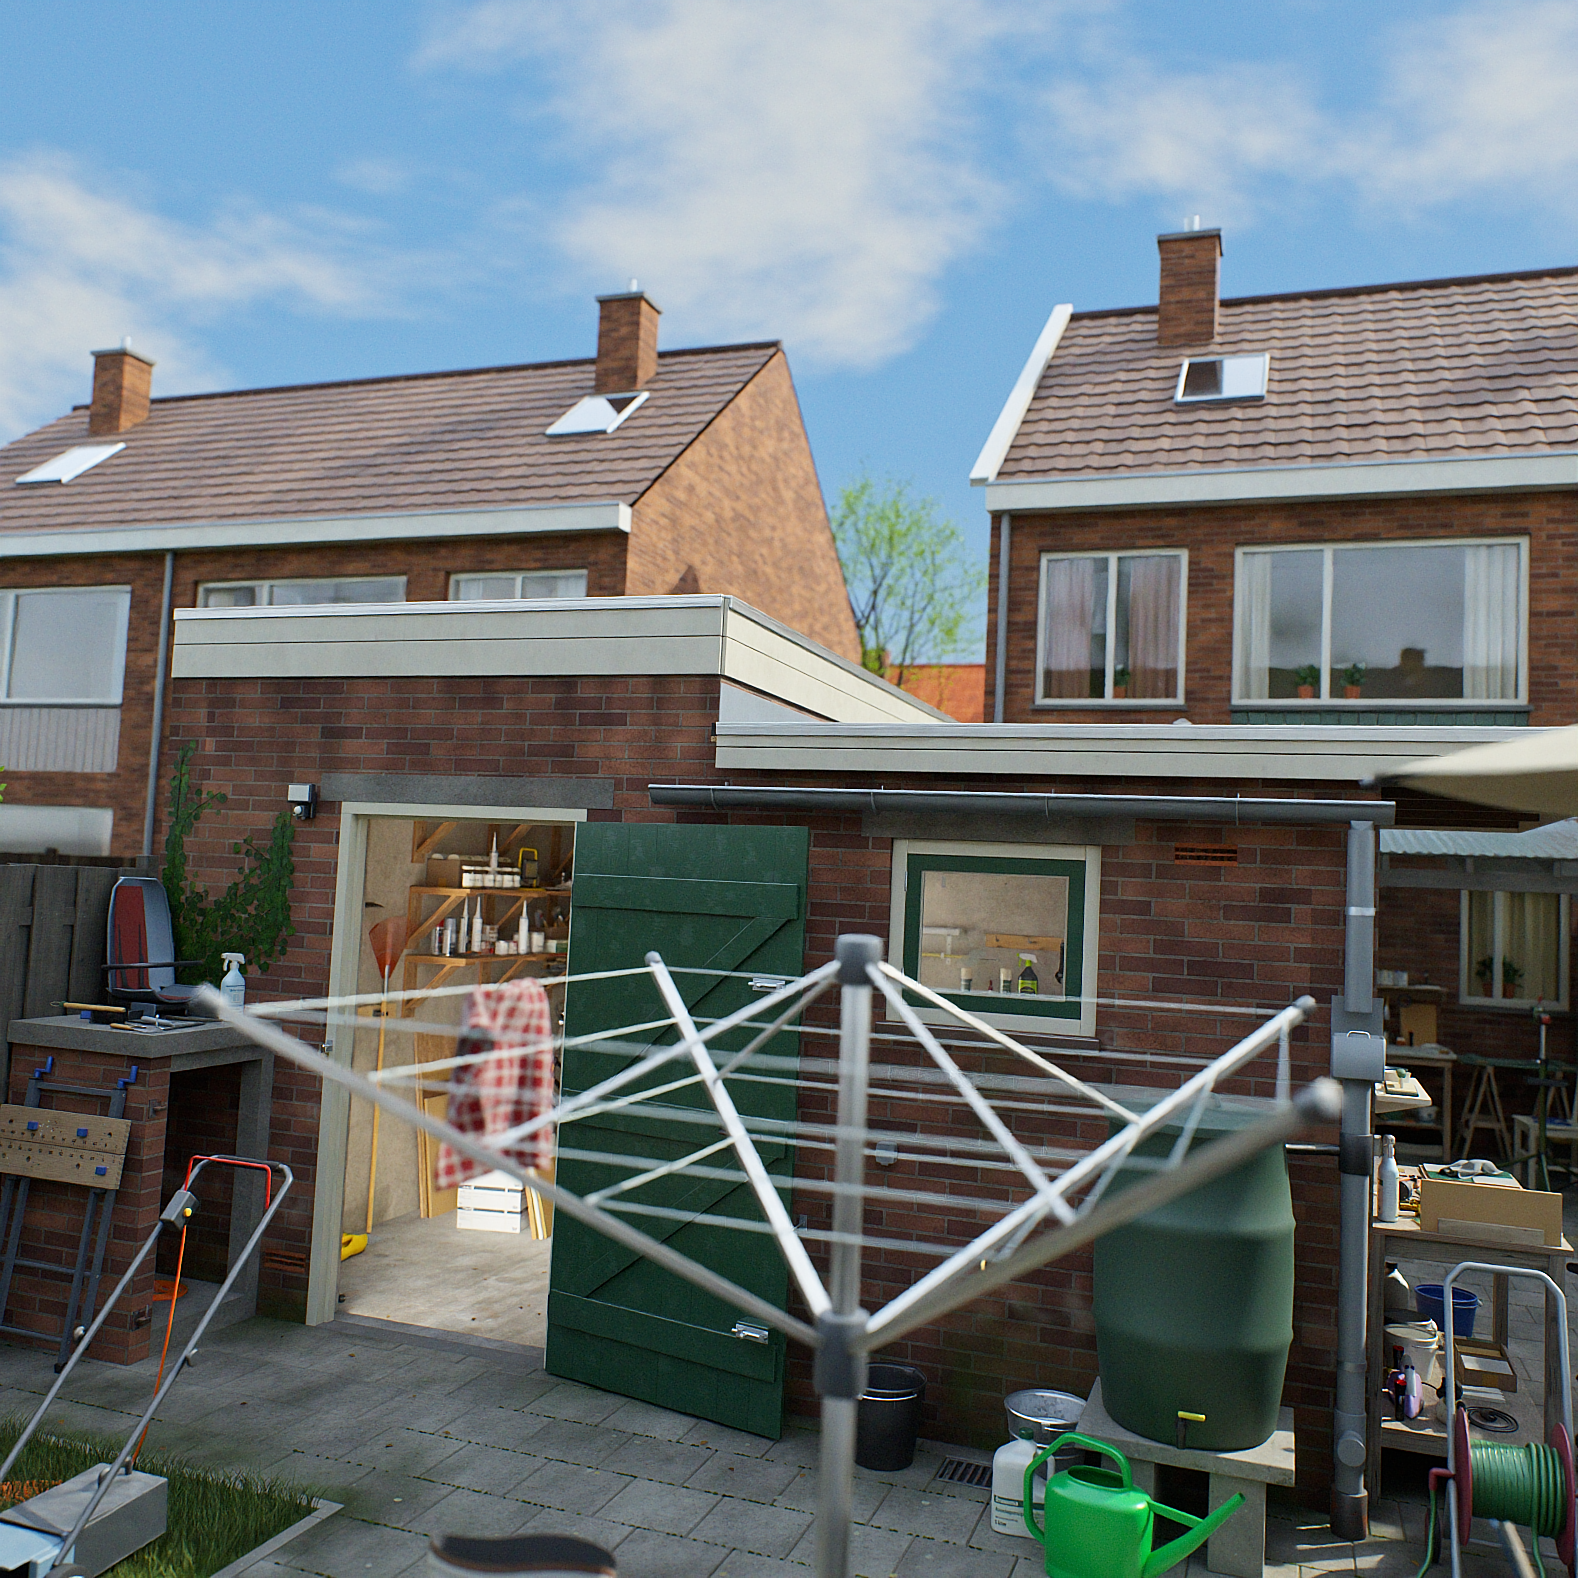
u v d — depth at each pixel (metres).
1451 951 11.099
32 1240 5.262
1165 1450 3.937
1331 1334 4.349
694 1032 2.793
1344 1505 4.147
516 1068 2.411
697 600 5.252
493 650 5.549
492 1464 4.382
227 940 5.895
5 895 5.326
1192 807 4.448
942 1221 4.785
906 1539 4.010
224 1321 5.530
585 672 5.402
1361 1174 4.208
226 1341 5.377
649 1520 4.053
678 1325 4.864
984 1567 3.867
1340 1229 4.247
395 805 5.667
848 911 4.987
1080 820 4.734
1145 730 4.600
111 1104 5.127
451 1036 7.808
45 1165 5.133
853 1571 3.808
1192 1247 3.923
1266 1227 3.953
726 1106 2.601
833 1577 2.084
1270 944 4.502
